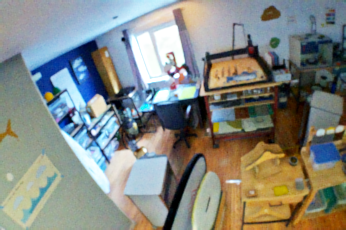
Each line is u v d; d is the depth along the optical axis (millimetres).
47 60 2365
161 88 4036
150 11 3113
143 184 1503
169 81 3151
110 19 1968
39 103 1048
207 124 3015
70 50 3072
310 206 1149
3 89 750
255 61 2516
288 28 2460
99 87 3906
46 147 1067
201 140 3052
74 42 2309
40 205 899
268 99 2110
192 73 3432
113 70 4021
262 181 1214
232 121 2581
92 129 2985
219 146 2763
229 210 1775
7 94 781
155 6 2605
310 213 1151
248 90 2122
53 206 1010
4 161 705
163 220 1688
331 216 1068
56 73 2727
